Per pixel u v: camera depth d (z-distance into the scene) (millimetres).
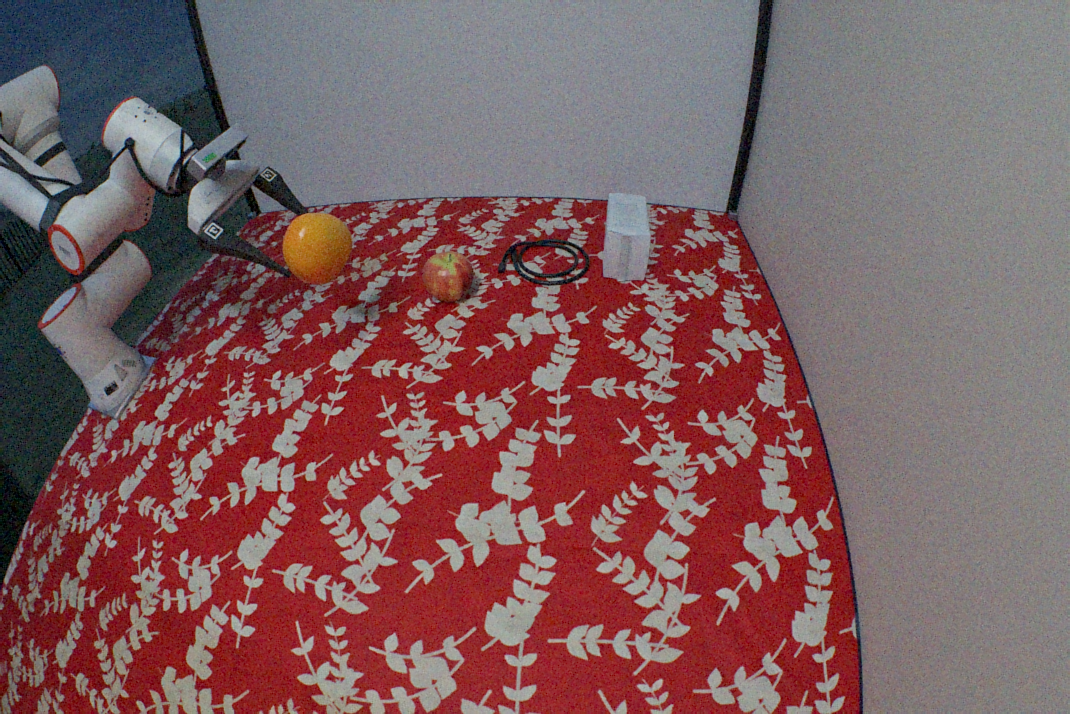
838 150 398
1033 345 139
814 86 425
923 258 267
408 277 715
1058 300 113
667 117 721
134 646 266
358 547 390
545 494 430
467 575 371
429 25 635
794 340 555
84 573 312
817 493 396
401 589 360
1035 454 128
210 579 348
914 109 238
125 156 311
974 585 155
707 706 263
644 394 515
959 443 211
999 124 138
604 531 397
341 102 770
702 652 301
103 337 485
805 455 432
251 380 562
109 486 417
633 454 457
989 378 184
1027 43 76
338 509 421
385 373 560
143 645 270
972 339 205
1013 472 146
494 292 670
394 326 626
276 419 510
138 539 367
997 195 161
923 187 253
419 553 387
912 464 269
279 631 318
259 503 422
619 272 664
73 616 261
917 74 217
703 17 552
